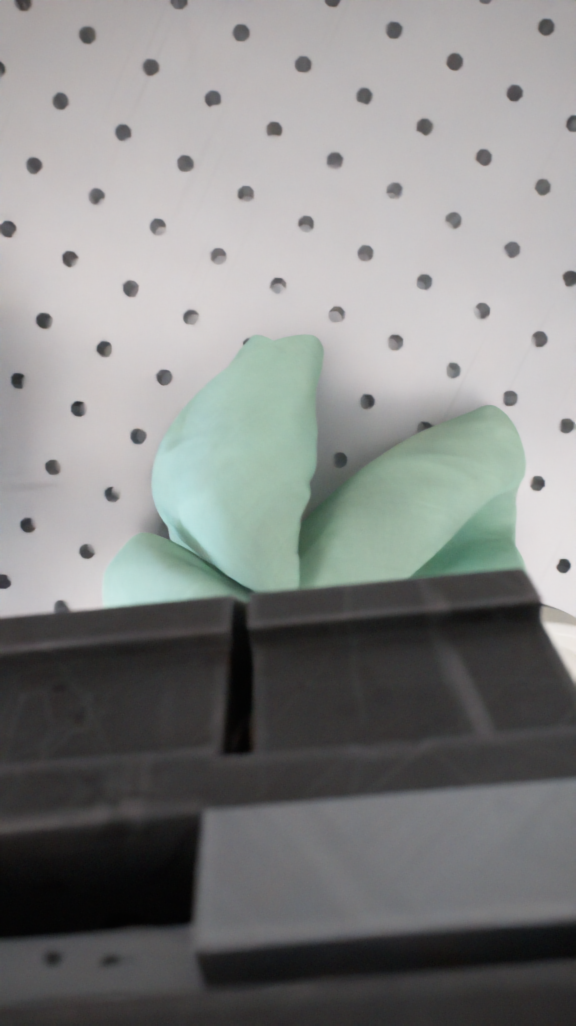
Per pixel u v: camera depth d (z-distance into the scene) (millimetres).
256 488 176
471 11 264
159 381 284
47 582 285
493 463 230
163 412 278
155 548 207
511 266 274
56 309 273
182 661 60
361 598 62
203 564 202
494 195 271
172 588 187
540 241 273
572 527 286
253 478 180
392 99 267
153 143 267
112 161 267
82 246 271
